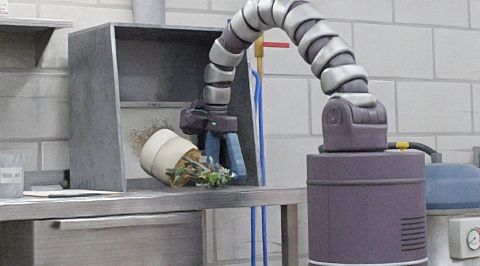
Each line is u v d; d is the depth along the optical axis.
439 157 3.604
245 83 3.026
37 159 3.025
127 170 3.020
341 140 2.414
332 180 2.347
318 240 2.383
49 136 3.047
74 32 3.001
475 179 3.128
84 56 2.940
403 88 3.817
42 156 3.034
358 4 3.714
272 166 3.481
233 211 3.390
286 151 3.514
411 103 3.836
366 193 2.313
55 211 2.407
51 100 3.054
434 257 3.088
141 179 3.012
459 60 3.982
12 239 2.519
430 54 3.899
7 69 2.985
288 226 2.809
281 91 3.514
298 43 2.594
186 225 2.605
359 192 2.316
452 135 3.949
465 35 4.006
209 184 2.771
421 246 2.368
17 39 3.003
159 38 3.138
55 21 2.854
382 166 2.314
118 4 3.187
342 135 2.413
